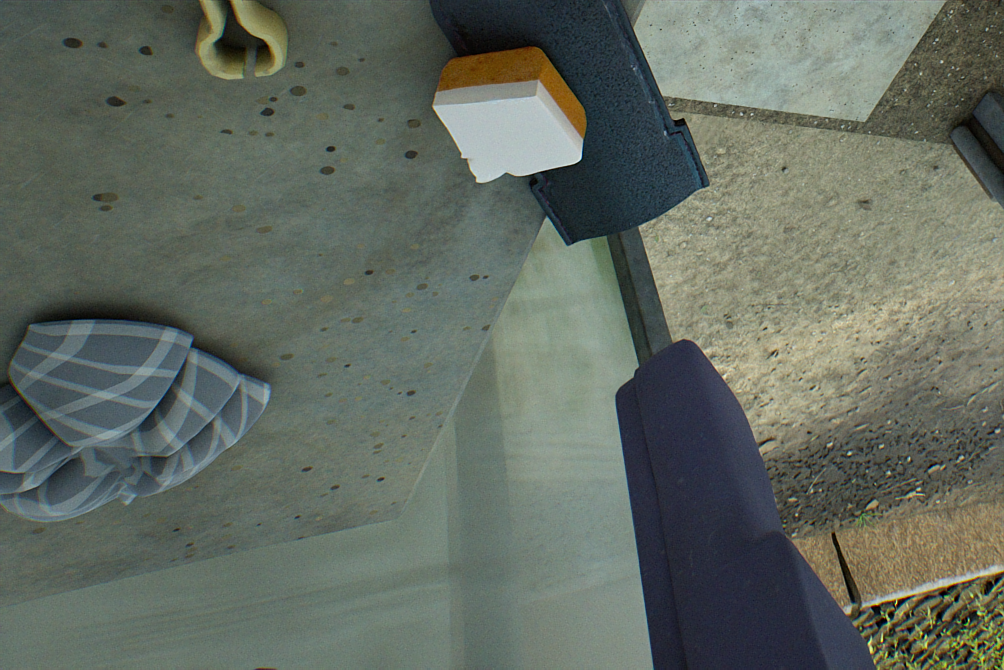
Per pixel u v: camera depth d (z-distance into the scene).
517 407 0.776
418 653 0.616
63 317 0.288
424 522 0.676
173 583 0.595
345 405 0.369
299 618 0.605
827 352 2.222
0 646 0.549
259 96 0.260
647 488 0.089
